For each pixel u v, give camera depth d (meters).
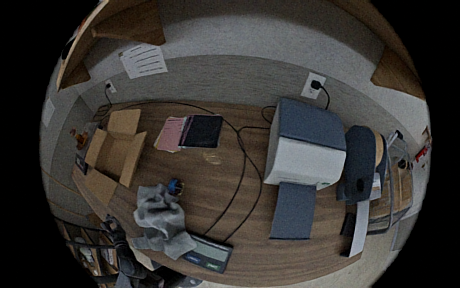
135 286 0.090
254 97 0.531
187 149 0.457
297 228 0.278
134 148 0.359
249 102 0.562
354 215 0.296
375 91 0.280
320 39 0.242
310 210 0.299
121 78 0.463
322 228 0.311
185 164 0.431
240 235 0.324
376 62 0.178
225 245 0.294
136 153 0.337
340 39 0.205
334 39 0.217
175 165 0.429
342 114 0.473
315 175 0.279
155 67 0.425
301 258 0.267
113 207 0.328
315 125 0.292
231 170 0.422
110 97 0.601
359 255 0.195
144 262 0.764
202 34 0.309
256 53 0.356
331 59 0.285
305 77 0.388
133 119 0.414
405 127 0.265
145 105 0.582
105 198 0.253
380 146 0.244
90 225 0.583
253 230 0.331
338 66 0.295
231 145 0.464
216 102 0.563
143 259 0.784
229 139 0.475
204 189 0.392
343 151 0.265
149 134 0.492
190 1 0.190
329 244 0.274
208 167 0.427
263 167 0.425
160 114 0.542
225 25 0.277
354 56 0.226
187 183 0.400
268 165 0.364
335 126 0.290
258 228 0.334
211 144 0.438
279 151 0.286
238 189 0.393
